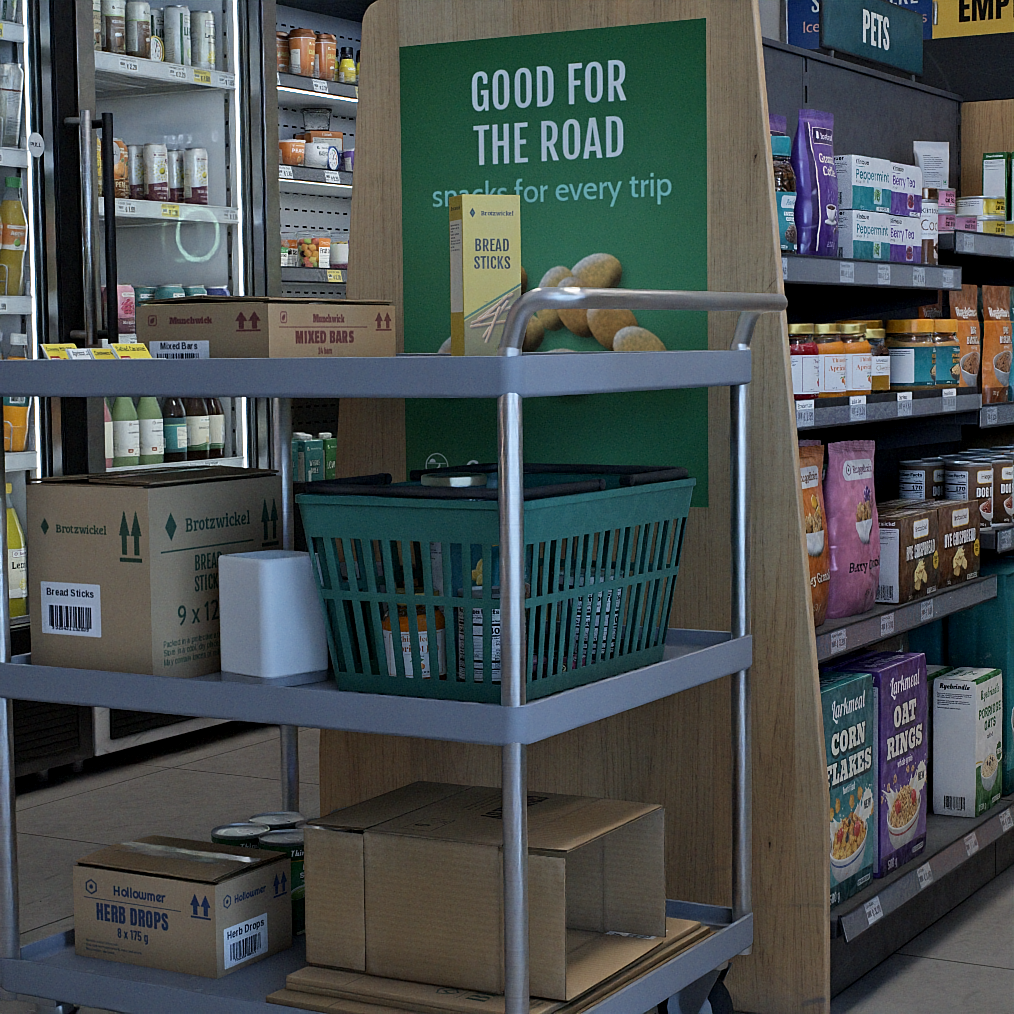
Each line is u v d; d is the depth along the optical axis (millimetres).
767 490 2700
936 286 3303
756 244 2682
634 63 2746
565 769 2877
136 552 2420
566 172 2807
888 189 3143
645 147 2748
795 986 2733
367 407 2992
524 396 2118
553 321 2834
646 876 2523
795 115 3476
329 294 6002
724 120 2691
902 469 3510
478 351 2616
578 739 2864
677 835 2801
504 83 2844
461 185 2888
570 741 2870
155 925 2521
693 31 2702
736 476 2607
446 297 2914
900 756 2991
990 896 3379
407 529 2279
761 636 2719
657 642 2539
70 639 2481
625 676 2324
